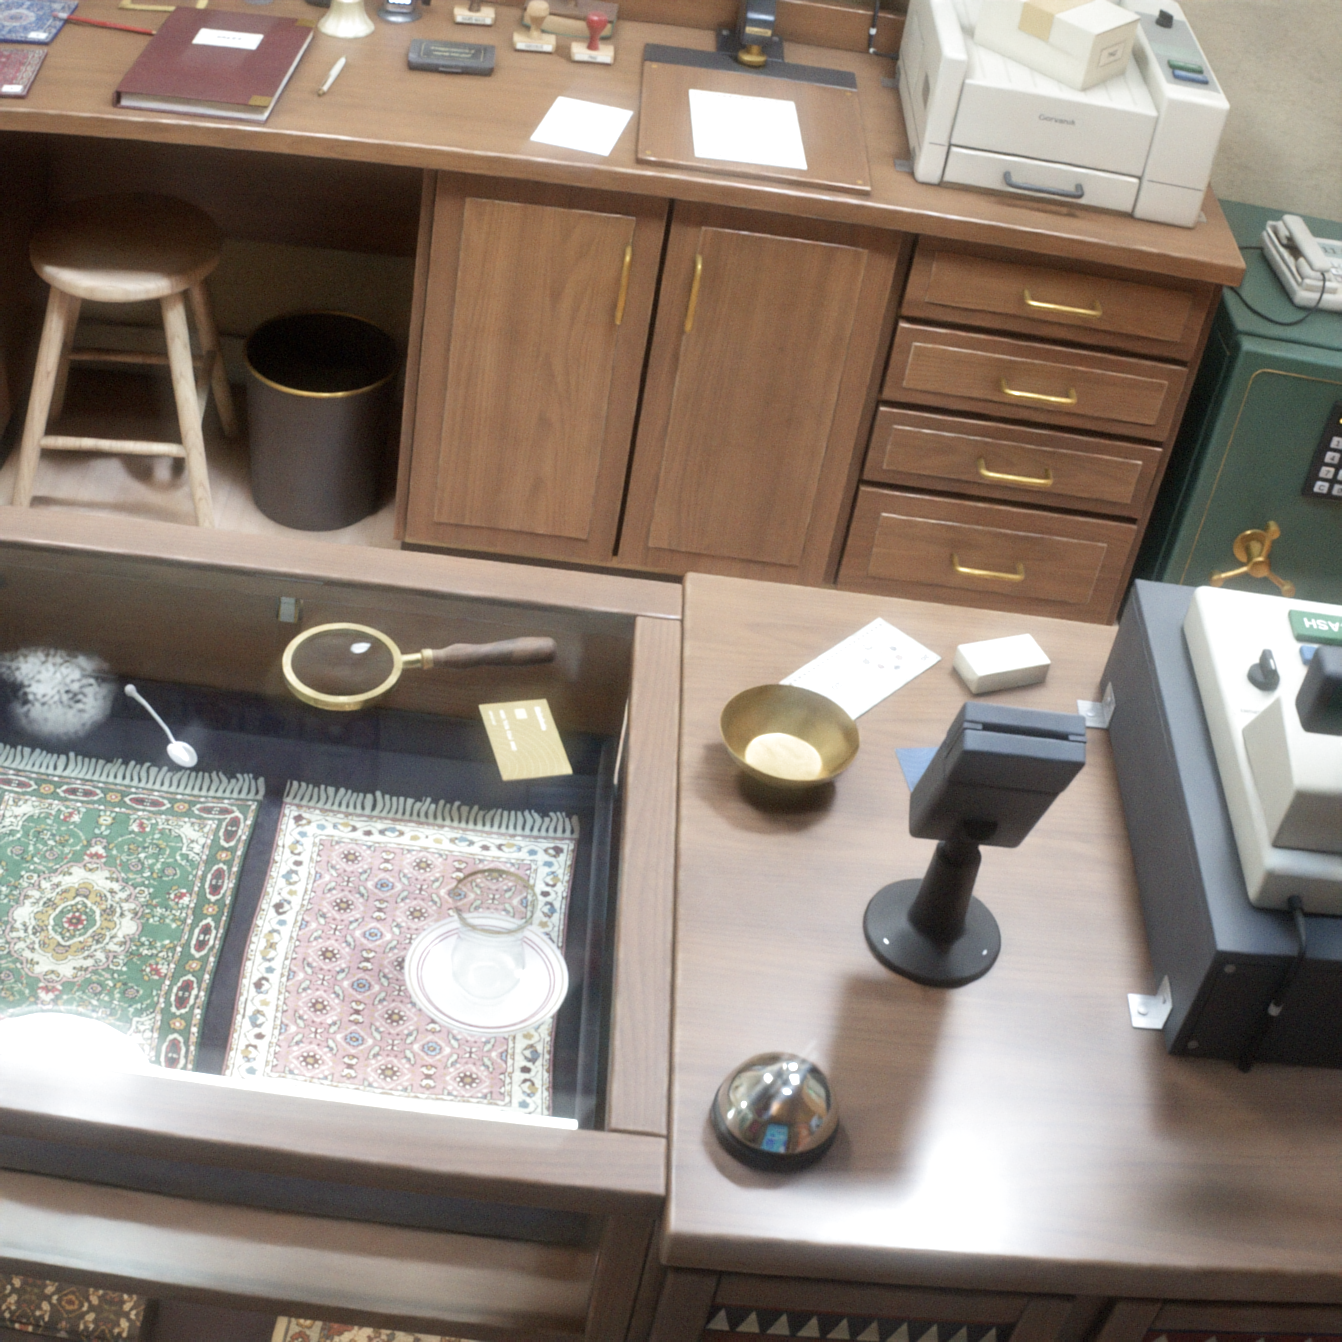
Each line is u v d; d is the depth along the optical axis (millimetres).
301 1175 1338
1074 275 2805
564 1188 1337
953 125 2740
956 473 3024
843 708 1669
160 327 3490
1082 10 2725
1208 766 1559
